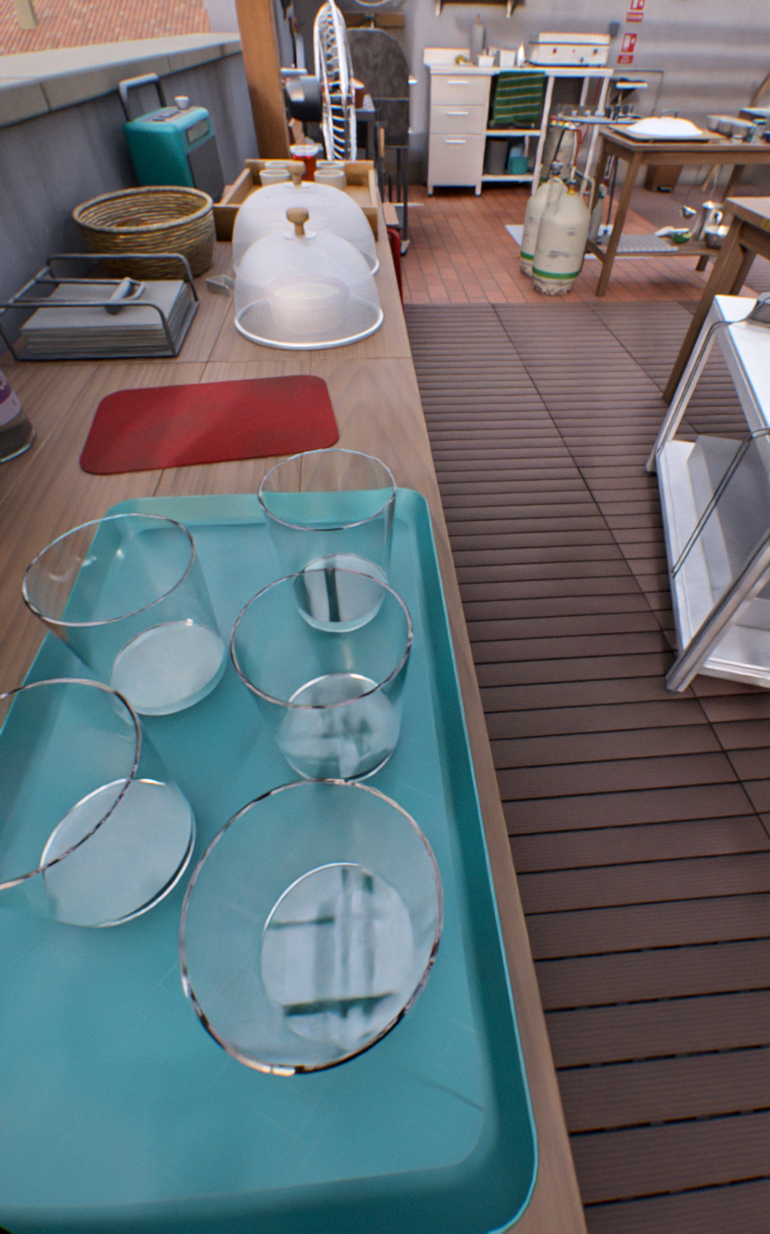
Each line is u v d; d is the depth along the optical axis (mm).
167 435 511
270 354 645
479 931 229
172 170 975
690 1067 863
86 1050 205
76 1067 202
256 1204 178
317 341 673
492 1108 195
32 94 684
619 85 4850
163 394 567
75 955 226
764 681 1231
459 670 334
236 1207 178
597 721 1293
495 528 1782
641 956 964
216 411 544
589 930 991
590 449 2127
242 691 317
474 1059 205
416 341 2822
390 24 4677
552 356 2723
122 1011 214
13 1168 183
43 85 712
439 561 401
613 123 3480
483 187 5544
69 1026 210
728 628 1135
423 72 4936
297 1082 200
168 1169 184
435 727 303
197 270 820
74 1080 200
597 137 5396
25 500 443
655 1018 904
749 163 2901
